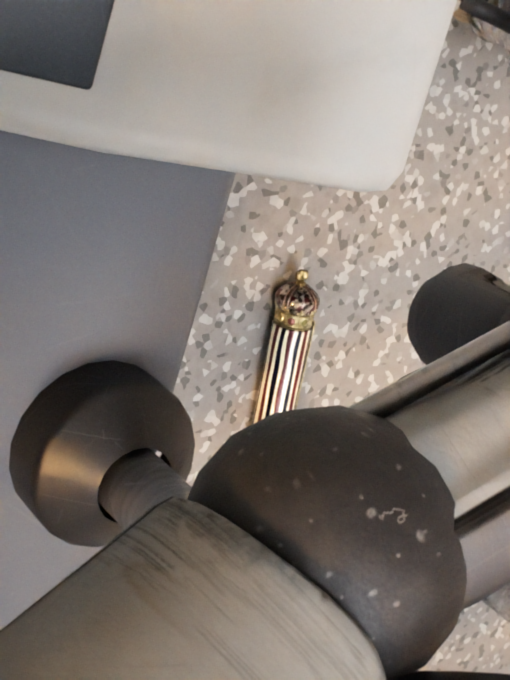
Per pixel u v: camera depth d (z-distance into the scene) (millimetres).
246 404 345
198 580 89
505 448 102
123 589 89
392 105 236
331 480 93
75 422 274
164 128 211
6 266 265
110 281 281
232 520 94
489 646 455
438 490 97
